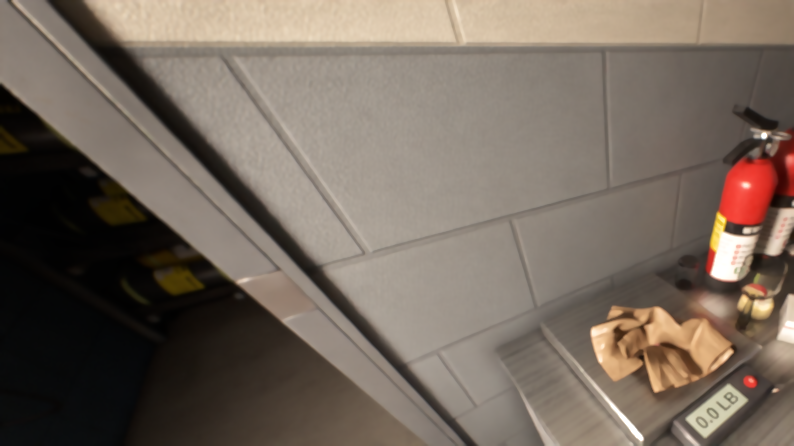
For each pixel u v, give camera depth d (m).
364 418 1.328
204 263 1.601
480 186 0.443
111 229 1.465
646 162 0.604
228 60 0.263
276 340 1.626
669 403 0.499
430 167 0.394
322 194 0.346
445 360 0.579
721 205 0.676
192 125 0.270
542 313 0.664
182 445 1.224
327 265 0.386
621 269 0.743
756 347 0.593
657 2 0.448
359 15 0.292
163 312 1.728
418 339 0.520
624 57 0.464
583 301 0.725
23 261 1.227
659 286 0.722
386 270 0.430
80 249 1.286
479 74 0.371
